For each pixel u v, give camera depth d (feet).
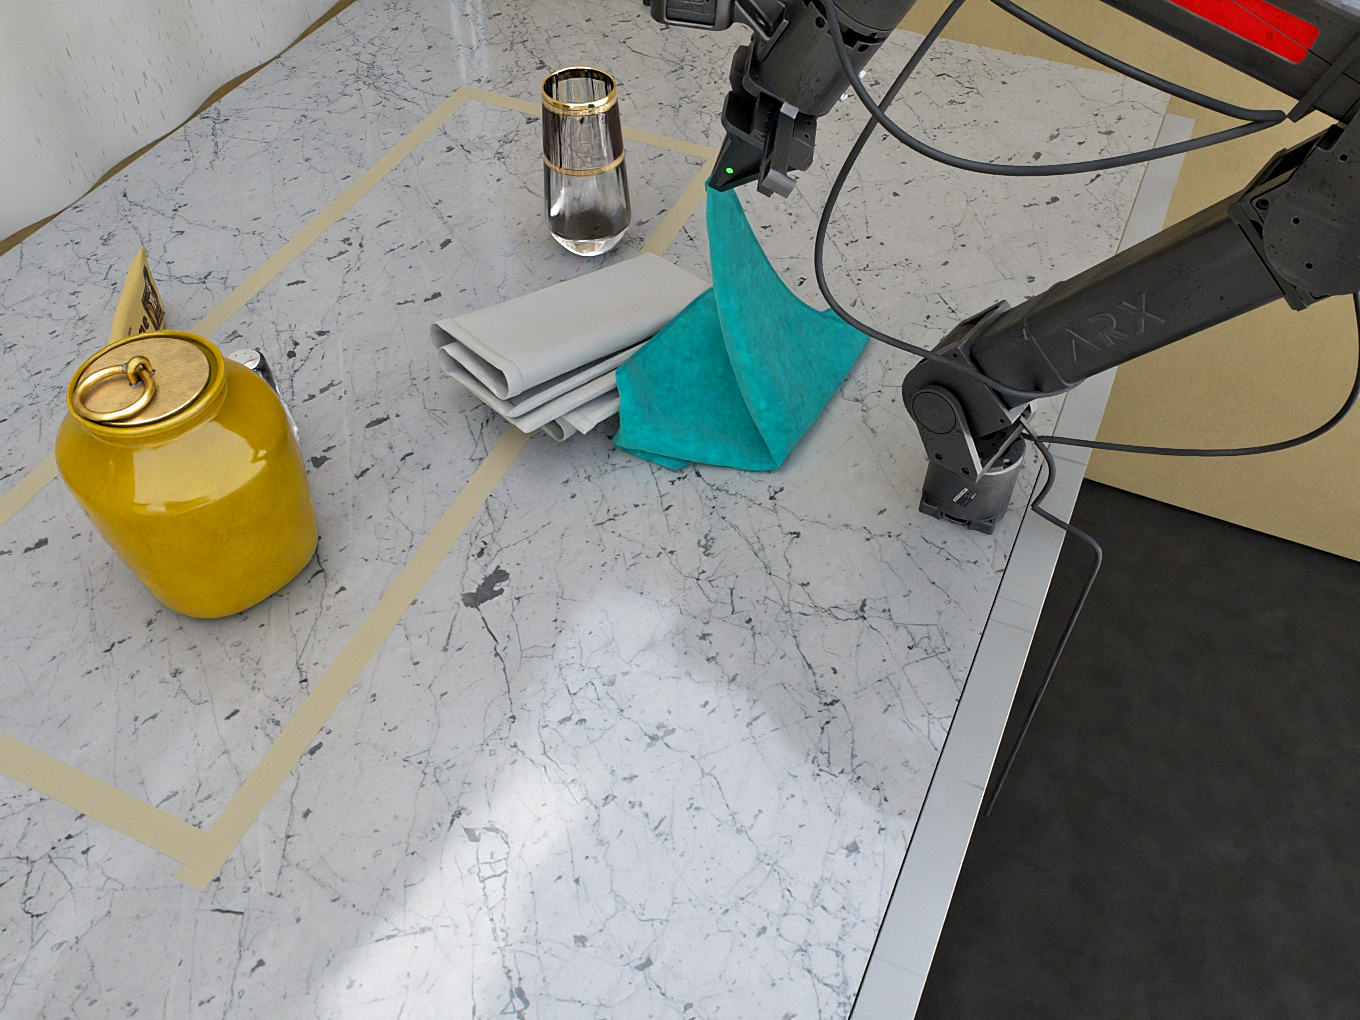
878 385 2.953
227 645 2.426
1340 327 5.397
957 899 5.091
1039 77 3.968
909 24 5.247
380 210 3.452
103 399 2.160
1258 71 1.640
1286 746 5.593
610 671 2.385
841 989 1.966
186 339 2.282
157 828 2.156
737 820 2.168
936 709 2.327
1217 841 5.272
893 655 2.412
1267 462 6.089
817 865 2.111
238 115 3.799
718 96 3.885
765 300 2.734
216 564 2.293
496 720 2.308
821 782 2.220
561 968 1.989
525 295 2.905
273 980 1.975
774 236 3.370
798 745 2.273
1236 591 6.206
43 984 1.972
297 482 2.370
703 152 3.659
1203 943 4.968
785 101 2.172
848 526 2.643
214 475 2.180
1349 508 6.076
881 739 2.282
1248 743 5.603
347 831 2.153
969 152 3.662
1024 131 3.743
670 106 3.842
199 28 3.756
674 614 2.480
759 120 2.168
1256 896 5.104
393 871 2.102
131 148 3.638
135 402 2.125
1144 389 6.091
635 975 1.981
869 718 2.313
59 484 2.725
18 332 3.083
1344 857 5.224
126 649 2.419
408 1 4.327
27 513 2.665
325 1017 1.936
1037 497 2.616
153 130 3.679
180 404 2.152
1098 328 2.071
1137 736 5.626
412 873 2.100
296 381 2.960
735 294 2.607
